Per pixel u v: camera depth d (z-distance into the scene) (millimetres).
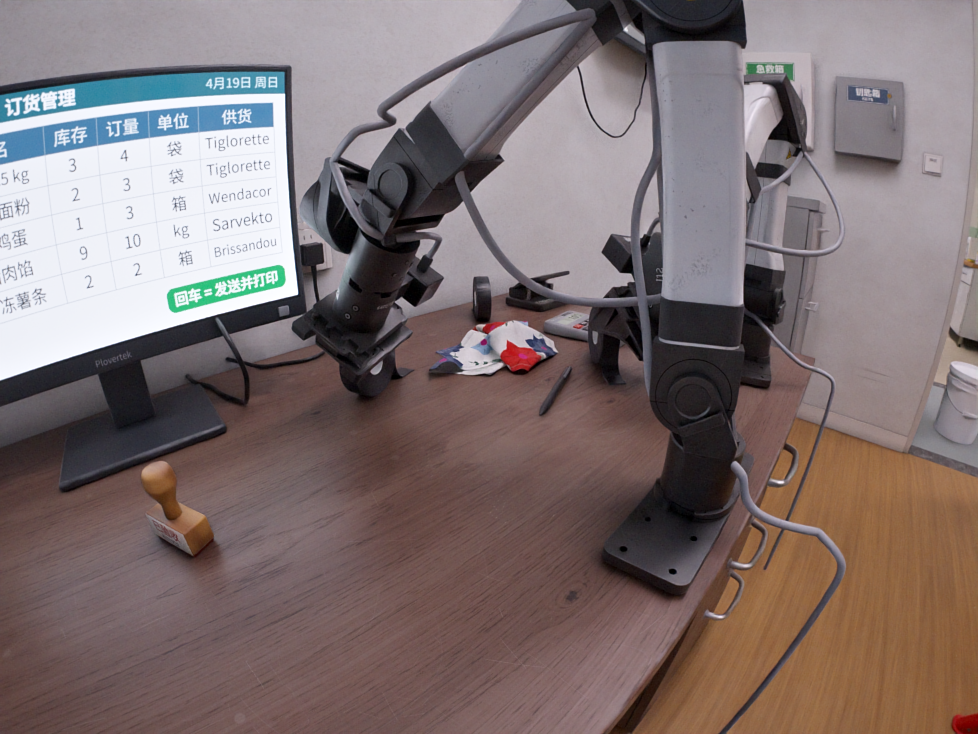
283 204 491
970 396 1393
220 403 538
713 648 861
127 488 353
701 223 249
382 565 299
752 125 424
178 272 421
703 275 258
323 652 225
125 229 363
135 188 358
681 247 260
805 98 1332
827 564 1031
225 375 628
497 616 258
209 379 614
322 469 410
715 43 195
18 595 203
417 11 690
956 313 2970
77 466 358
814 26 1256
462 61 229
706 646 870
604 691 201
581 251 1274
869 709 587
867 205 1393
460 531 335
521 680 212
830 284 1624
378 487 387
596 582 281
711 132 225
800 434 1739
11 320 290
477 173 328
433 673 217
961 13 782
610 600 264
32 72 310
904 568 928
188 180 398
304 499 366
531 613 259
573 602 266
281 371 640
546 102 1007
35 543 258
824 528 1175
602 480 391
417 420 502
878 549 1030
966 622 677
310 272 724
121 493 345
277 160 467
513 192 1015
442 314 907
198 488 367
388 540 324
